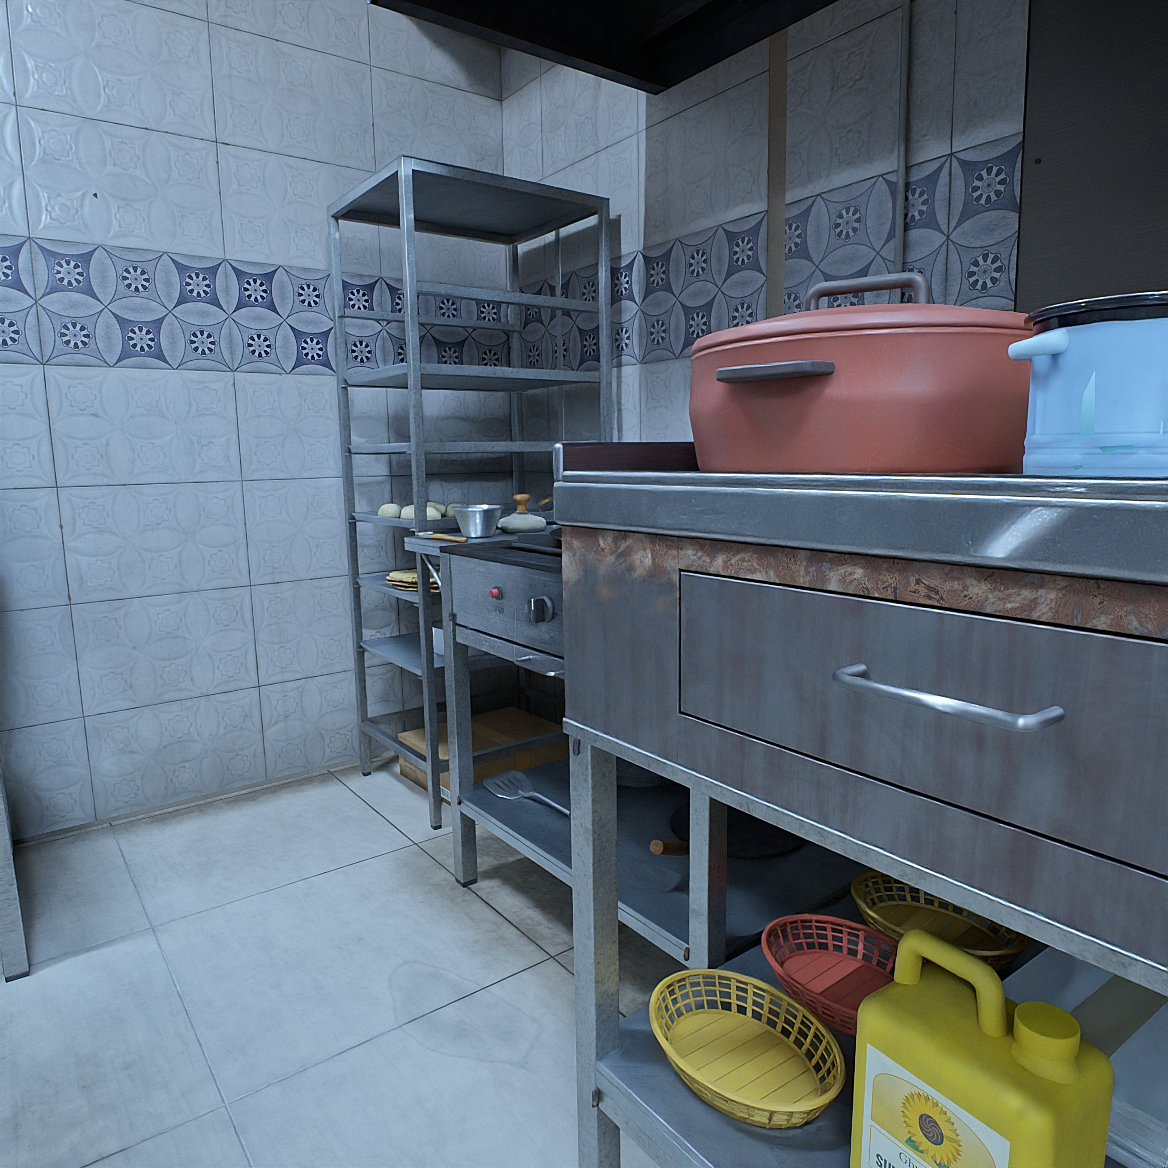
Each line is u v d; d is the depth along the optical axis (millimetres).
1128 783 477
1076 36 1323
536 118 2520
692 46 1979
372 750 2648
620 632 845
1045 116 1375
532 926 1685
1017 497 505
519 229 2506
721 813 1183
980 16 1444
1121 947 488
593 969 959
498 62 2635
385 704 2658
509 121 2637
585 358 2455
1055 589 498
